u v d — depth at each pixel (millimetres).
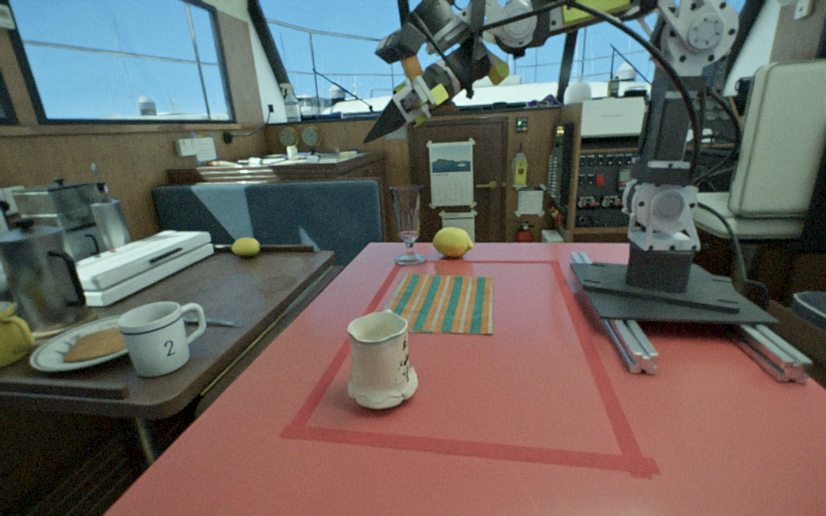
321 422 439
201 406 575
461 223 2587
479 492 346
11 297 773
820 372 1134
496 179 2460
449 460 381
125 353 654
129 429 1005
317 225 1619
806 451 369
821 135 1200
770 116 1206
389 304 712
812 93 1171
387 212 2591
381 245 1086
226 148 2218
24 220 702
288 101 2597
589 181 2056
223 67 2192
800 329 1190
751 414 417
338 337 617
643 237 630
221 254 1183
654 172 561
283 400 479
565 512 325
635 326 544
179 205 1692
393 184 2579
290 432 427
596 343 563
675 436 394
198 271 1044
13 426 1204
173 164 1834
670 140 548
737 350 529
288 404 471
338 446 405
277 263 1073
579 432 406
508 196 2486
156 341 573
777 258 1925
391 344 429
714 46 504
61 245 733
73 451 1382
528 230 2535
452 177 2501
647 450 380
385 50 552
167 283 969
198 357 636
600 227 2091
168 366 593
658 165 558
